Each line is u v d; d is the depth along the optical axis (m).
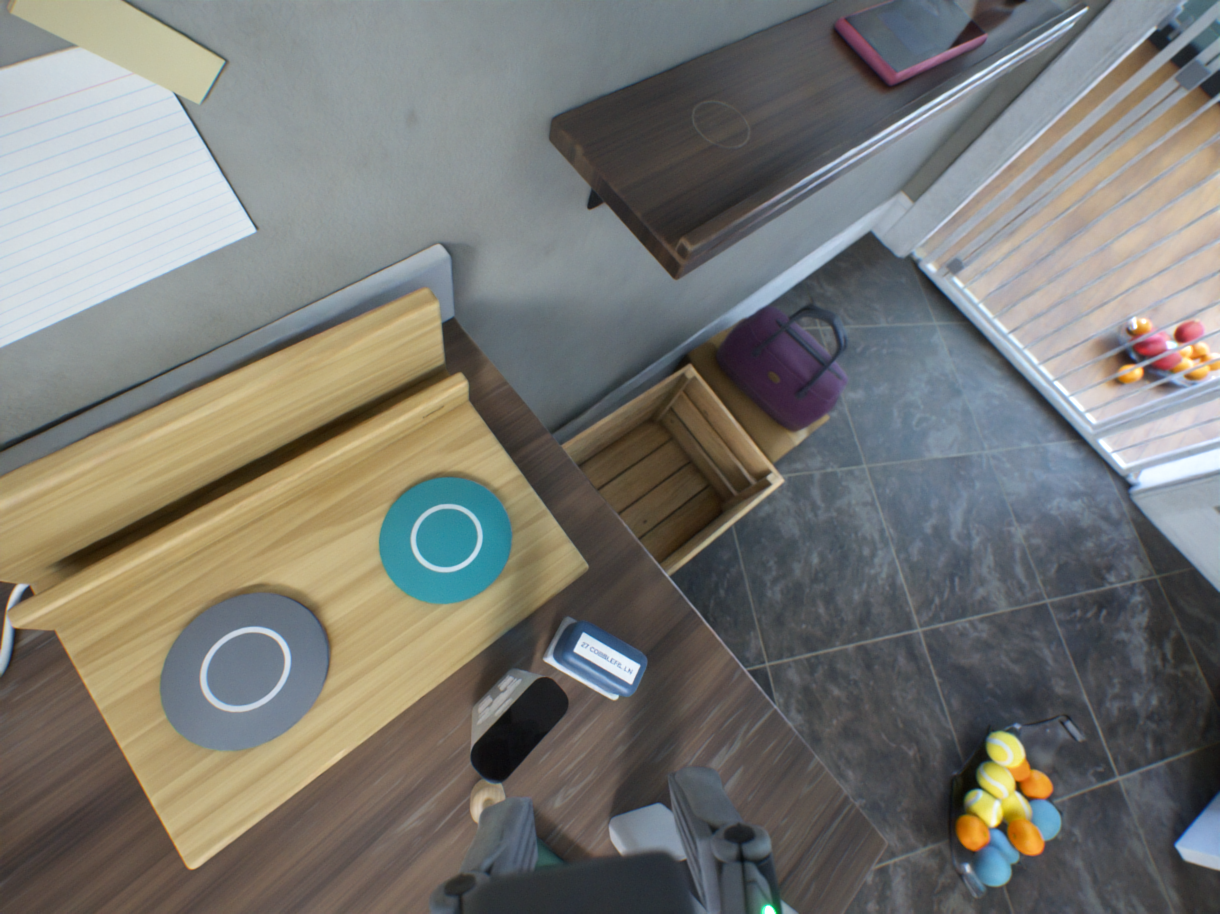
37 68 0.178
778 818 0.381
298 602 0.337
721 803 0.129
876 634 1.279
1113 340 1.835
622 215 0.360
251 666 0.320
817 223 1.194
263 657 0.322
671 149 0.374
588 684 0.367
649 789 0.368
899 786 1.174
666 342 1.133
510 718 0.205
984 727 1.265
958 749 1.232
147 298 0.271
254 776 0.307
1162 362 1.734
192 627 0.319
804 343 1.084
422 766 0.342
